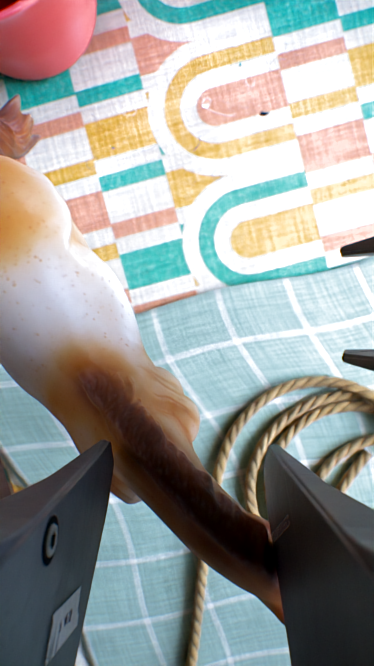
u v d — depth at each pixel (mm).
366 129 306
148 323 321
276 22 301
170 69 307
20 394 329
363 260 312
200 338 321
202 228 315
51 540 89
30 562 80
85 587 121
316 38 302
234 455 328
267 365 321
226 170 311
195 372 323
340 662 81
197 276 318
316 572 94
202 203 314
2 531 77
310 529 98
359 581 72
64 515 98
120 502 334
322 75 304
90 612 342
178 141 311
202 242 316
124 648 344
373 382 320
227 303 317
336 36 301
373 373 319
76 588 112
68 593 105
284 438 319
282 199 312
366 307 315
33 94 311
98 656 345
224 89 307
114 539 337
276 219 313
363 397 309
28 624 81
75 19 254
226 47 304
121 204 316
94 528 126
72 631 110
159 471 138
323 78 304
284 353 320
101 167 314
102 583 340
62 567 99
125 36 306
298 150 308
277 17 301
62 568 99
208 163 311
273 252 315
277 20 301
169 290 320
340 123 306
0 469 1277
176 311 319
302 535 104
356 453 325
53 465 333
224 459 321
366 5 299
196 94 307
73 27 259
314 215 312
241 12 302
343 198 310
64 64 295
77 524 109
